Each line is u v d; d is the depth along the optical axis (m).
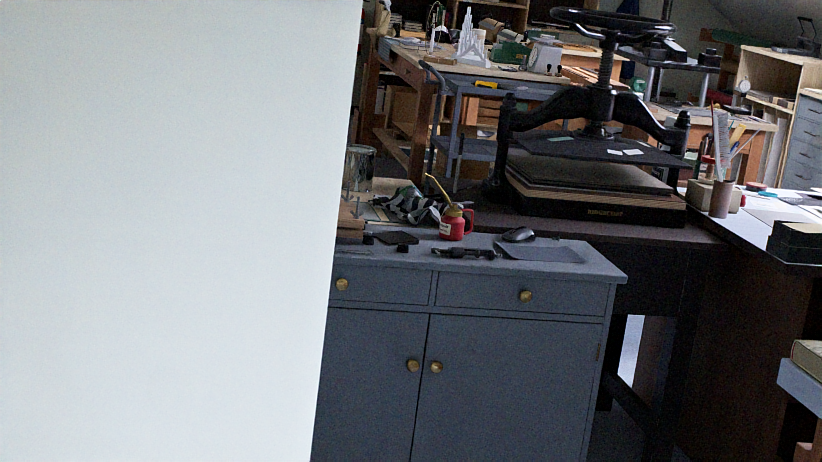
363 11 9.867
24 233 0.708
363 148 3.867
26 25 0.678
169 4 0.689
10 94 0.686
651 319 4.454
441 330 3.228
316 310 0.753
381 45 7.602
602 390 4.367
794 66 8.878
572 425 3.376
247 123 0.715
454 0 9.852
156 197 0.716
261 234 0.734
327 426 3.239
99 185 0.708
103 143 0.703
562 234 3.589
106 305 0.728
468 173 6.965
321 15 0.707
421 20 10.102
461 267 3.172
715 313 3.969
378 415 3.258
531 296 3.217
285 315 0.750
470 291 3.214
